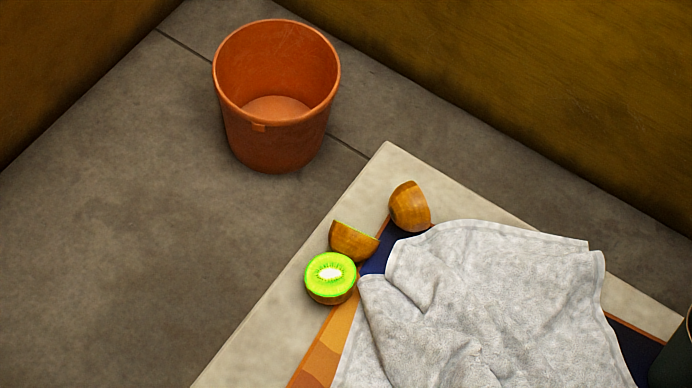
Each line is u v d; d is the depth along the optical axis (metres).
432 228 1.005
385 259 1.003
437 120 2.170
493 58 1.999
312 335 0.951
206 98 2.171
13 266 1.899
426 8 2.019
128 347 1.813
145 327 1.839
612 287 1.000
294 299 0.973
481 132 2.156
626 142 1.928
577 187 2.082
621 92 1.838
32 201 1.989
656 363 0.911
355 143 2.120
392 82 2.227
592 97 1.898
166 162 2.064
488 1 1.889
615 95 1.854
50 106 2.070
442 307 0.930
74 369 1.781
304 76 2.103
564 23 1.805
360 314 0.960
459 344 0.892
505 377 0.907
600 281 0.970
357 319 0.956
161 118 2.132
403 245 0.987
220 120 2.137
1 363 1.780
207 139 2.105
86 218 1.972
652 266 1.976
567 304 0.965
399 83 2.227
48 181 2.020
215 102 2.166
